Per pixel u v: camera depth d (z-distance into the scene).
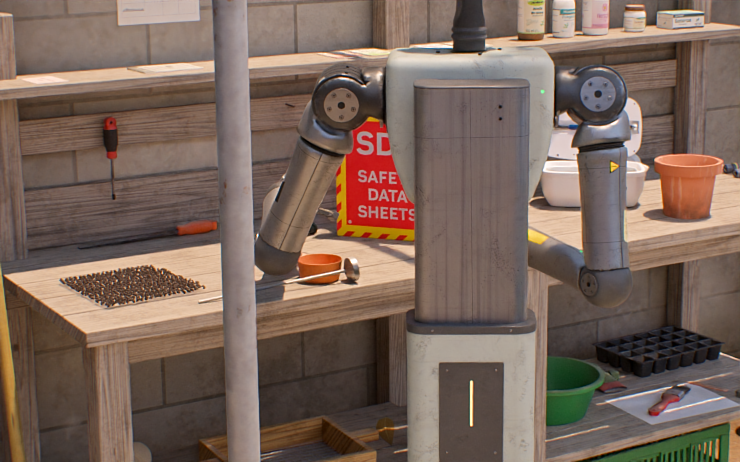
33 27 3.525
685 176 3.811
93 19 3.596
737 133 4.755
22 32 3.514
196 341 3.197
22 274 3.391
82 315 3.079
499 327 2.709
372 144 3.636
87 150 3.651
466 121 2.643
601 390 4.185
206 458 3.658
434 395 2.743
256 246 2.977
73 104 3.611
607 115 2.809
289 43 3.878
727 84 4.693
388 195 3.651
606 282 2.835
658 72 4.493
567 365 4.124
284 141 3.925
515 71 2.739
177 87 3.741
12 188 3.479
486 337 2.716
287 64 3.653
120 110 3.675
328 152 2.864
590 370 4.066
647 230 3.748
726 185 4.261
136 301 3.150
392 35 3.928
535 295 3.559
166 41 3.703
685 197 3.842
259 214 3.906
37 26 3.529
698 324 4.827
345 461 3.577
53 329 3.694
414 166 2.686
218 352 3.944
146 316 3.068
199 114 3.748
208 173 3.808
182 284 3.263
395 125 2.766
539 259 2.973
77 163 3.644
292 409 4.095
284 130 3.919
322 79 2.822
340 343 4.135
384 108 2.824
